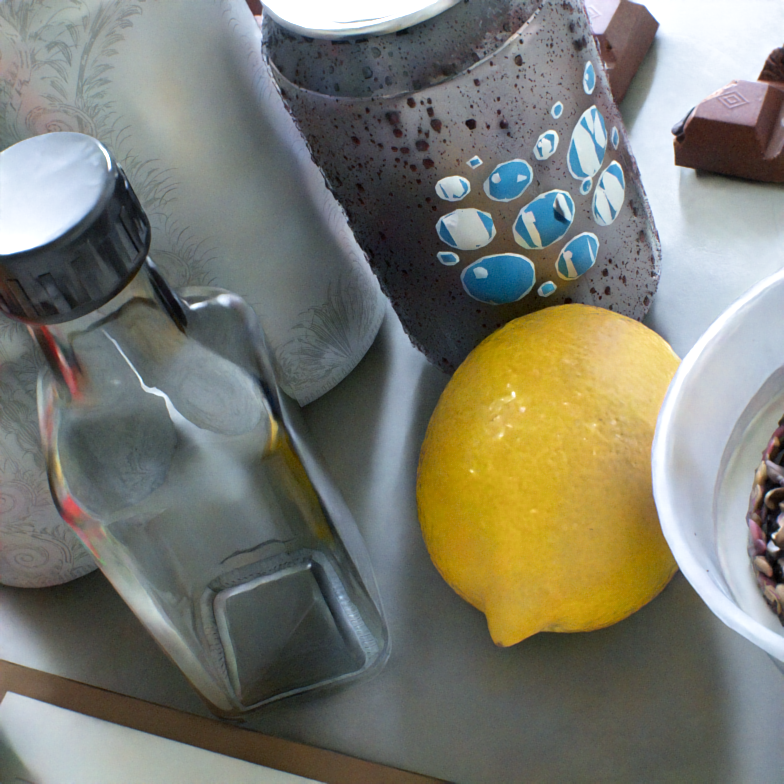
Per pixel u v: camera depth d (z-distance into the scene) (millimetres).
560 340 325
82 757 370
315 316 389
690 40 445
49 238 254
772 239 396
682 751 328
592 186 342
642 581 317
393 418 403
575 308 340
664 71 441
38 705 382
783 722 324
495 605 318
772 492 289
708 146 407
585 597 314
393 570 377
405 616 369
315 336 392
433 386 404
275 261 371
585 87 328
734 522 298
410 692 357
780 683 329
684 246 404
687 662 339
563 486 308
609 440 311
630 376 320
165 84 326
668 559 319
